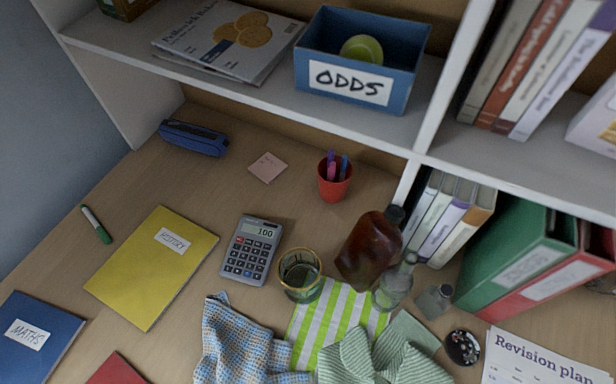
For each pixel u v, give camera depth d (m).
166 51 0.574
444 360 0.618
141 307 0.671
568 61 0.362
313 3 0.590
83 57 0.682
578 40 0.344
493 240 0.576
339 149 0.870
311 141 0.895
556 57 0.364
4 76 0.671
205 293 0.692
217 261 0.730
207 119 0.966
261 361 0.590
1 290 0.701
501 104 0.435
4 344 0.637
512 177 0.429
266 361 0.592
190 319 0.664
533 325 0.649
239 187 0.835
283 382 0.582
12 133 0.721
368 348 0.609
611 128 0.418
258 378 0.568
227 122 0.958
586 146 0.451
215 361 0.600
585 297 0.677
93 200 0.820
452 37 0.531
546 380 0.597
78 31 0.623
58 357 0.621
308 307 0.671
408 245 0.691
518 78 0.400
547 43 0.358
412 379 0.585
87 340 0.646
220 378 0.568
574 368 0.607
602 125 0.422
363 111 0.498
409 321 0.652
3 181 0.739
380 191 0.823
